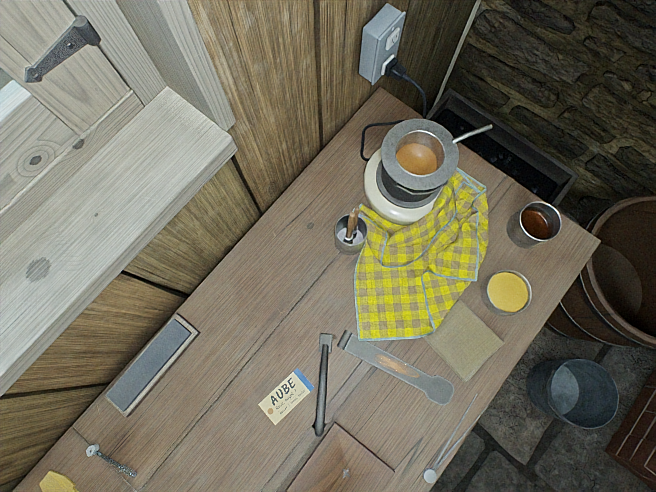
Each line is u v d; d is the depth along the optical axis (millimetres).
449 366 874
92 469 829
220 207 769
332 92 840
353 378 869
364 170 987
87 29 435
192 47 450
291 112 753
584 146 1494
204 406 857
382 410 853
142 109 590
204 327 897
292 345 887
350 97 942
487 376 868
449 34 1288
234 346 887
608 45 1163
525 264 928
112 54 492
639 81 1187
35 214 551
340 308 906
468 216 955
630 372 1693
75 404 811
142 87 562
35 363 608
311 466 806
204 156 571
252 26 513
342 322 898
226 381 869
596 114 1351
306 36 629
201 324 899
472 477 1602
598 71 1247
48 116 477
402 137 802
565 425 1646
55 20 415
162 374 855
